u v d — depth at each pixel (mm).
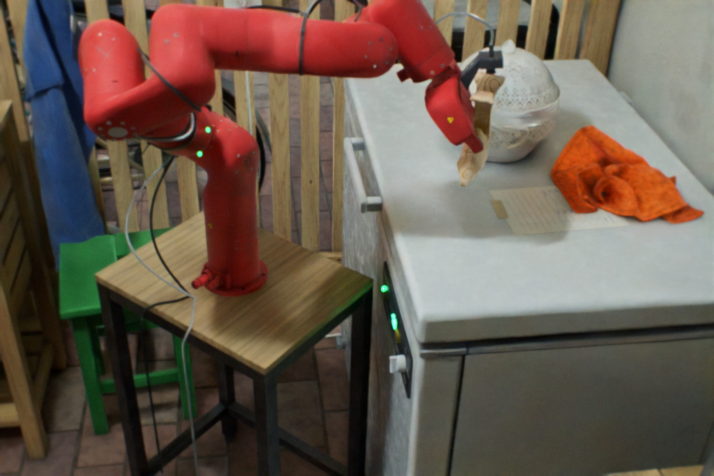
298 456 2161
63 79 1955
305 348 1513
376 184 1618
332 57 1166
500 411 1405
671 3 1889
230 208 1486
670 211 1501
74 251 2137
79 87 2088
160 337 2518
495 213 1508
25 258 2139
